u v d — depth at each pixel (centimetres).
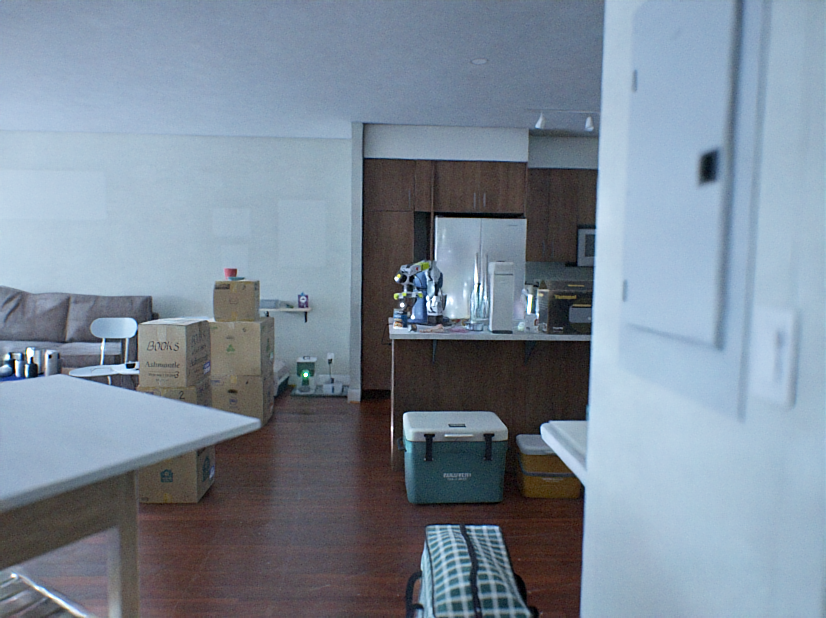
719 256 77.6
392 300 526.5
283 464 359.3
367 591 221.1
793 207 65.5
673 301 89.4
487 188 522.1
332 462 364.3
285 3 277.0
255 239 577.6
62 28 311.0
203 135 567.3
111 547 113.4
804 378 63.5
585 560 130.8
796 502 64.5
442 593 152.3
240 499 305.2
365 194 517.7
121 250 572.7
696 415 85.2
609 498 117.5
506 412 349.8
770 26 69.8
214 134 563.2
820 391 61.1
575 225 557.5
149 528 270.5
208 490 316.6
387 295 525.9
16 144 560.2
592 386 127.7
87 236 570.2
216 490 316.8
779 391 66.6
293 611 207.7
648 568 100.0
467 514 291.0
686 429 88.0
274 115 487.3
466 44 324.8
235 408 436.2
